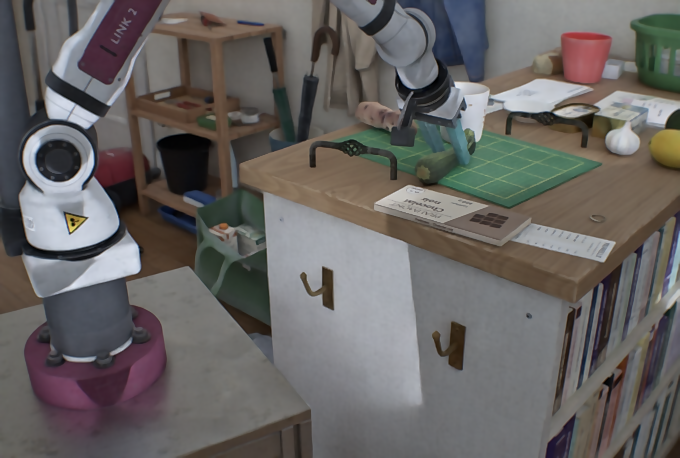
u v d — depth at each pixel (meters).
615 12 1.751
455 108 0.928
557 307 0.819
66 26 3.631
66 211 0.759
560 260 0.800
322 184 1.015
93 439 0.780
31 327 0.987
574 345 0.920
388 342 1.033
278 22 2.571
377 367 1.067
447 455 1.025
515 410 0.910
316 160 1.105
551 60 1.588
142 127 3.418
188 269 1.139
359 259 1.019
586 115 1.218
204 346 0.945
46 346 0.865
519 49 1.967
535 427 0.896
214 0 2.771
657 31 1.427
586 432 1.083
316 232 1.064
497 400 0.926
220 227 2.364
